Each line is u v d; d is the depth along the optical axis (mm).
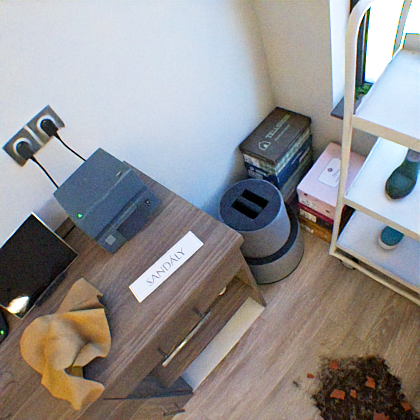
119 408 622
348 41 435
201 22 839
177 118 969
